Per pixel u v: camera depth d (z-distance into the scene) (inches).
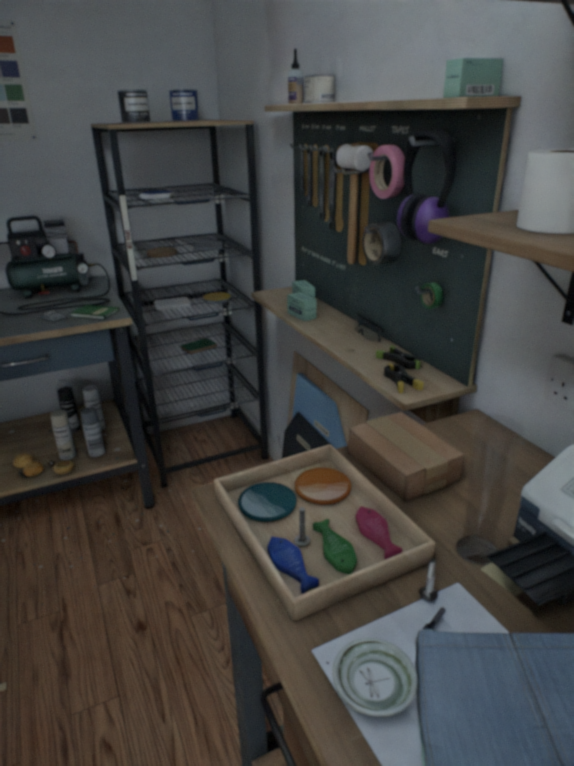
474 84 38.30
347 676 25.33
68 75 83.48
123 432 94.30
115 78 86.16
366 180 56.06
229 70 86.29
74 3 80.29
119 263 95.58
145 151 92.12
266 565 30.60
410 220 45.94
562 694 24.39
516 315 43.14
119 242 96.23
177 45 87.85
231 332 103.85
